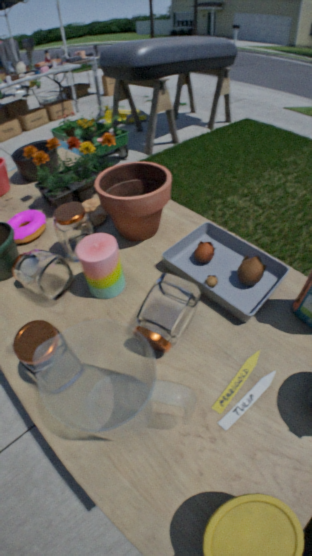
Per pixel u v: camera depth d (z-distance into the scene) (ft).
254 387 1.220
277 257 5.246
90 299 1.607
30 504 2.719
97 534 2.525
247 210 6.215
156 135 10.002
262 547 0.623
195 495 0.923
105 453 1.046
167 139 9.689
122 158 8.714
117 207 1.609
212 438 1.080
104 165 2.224
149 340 1.268
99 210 2.038
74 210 1.642
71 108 12.448
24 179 2.607
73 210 1.642
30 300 1.610
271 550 0.613
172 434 1.100
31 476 2.968
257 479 0.948
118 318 1.515
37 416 1.149
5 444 3.232
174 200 6.612
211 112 9.992
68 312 1.548
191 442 1.073
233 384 1.237
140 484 0.959
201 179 7.295
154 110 7.883
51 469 3.051
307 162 8.109
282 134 9.774
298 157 8.356
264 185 7.043
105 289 1.534
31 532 2.479
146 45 6.470
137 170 1.900
